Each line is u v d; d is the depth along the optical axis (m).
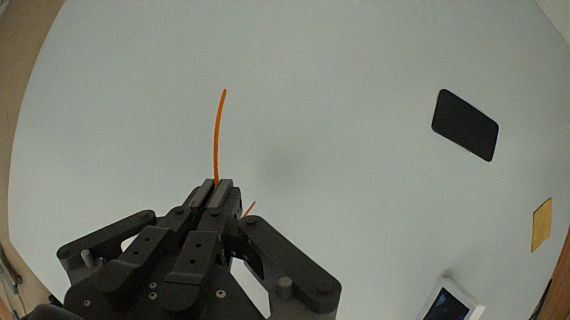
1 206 1.131
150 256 0.083
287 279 0.080
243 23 0.366
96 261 0.089
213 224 0.111
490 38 0.355
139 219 0.112
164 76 0.369
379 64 0.362
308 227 0.364
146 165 0.370
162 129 0.369
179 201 0.368
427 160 0.360
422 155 0.360
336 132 0.363
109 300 0.061
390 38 0.361
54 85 0.375
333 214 0.363
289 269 0.085
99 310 0.059
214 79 0.367
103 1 0.373
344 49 0.363
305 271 0.084
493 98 0.356
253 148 0.366
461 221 0.358
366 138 0.362
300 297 0.078
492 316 0.355
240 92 0.366
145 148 0.370
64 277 0.376
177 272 0.075
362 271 0.362
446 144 0.359
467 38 0.357
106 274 0.066
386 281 0.361
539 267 0.350
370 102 0.362
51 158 0.375
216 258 0.098
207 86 0.367
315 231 0.364
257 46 0.366
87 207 0.373
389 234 0.361
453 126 0.350
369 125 0.362
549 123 0.351
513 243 0.354
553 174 0.350
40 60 0.377
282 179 0.365
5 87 1.130
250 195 0.366
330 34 0.363
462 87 0.358
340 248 0.363
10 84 1.126
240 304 0.071
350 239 0.363
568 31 0.266
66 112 0.374
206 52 0.367
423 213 0.360
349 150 0.363
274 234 0.104
